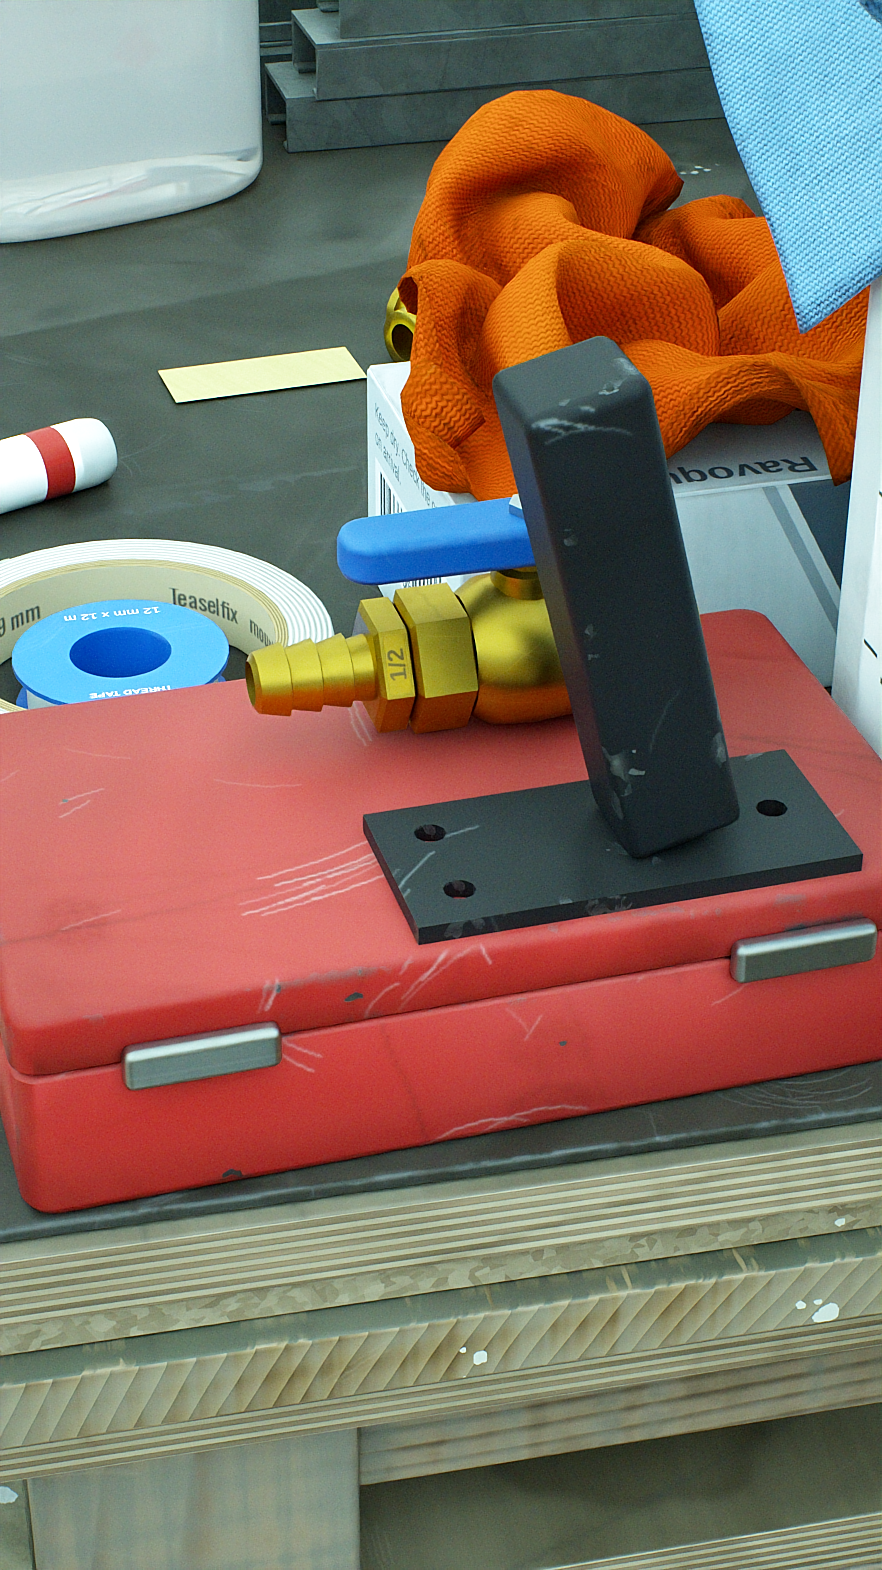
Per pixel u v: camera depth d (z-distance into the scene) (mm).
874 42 540
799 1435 673
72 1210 523
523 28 1005
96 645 684
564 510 485
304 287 906
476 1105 537
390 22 993
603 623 499
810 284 578
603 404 476
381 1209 532
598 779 533
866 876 537
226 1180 530
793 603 674
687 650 508
